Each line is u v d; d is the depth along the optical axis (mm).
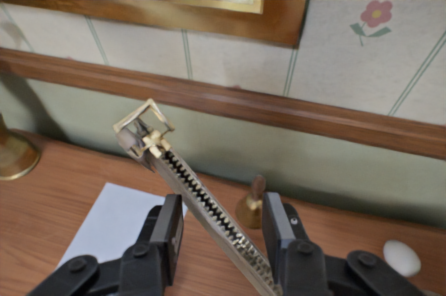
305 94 356
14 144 512
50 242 463
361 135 367
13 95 558
